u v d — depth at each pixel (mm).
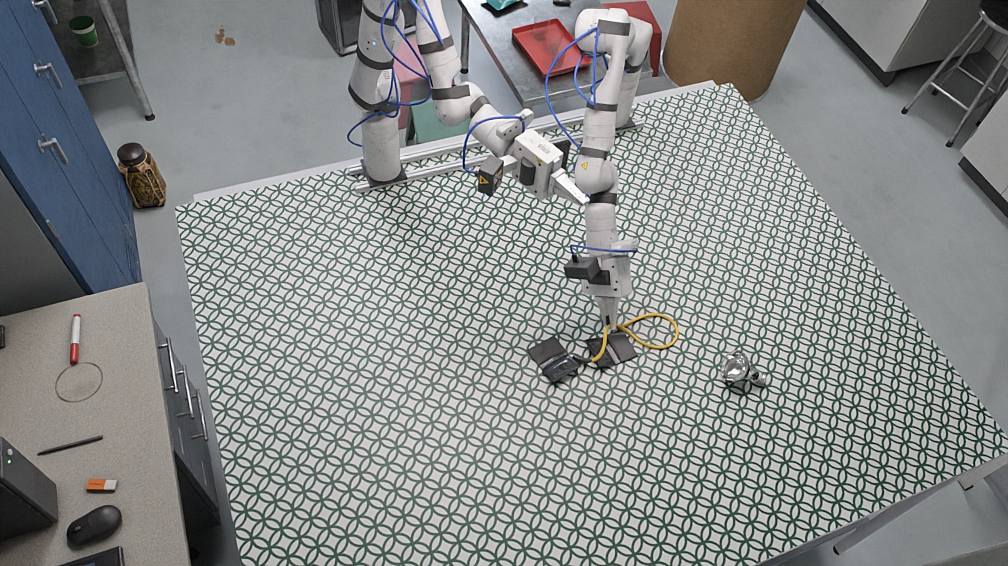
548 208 2046
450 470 1605
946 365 1859
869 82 3885
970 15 3648
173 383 1911
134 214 3024
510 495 1585
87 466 1686
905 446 1723
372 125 1861
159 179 2979
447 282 1881
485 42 3136
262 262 1871
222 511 2385
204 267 1849
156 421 1760
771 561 2206
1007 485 2499
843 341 1875
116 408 1770
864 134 3651
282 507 1532
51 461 1685
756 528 1586
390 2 1481
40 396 1771
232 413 1638
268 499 1539
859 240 3256
